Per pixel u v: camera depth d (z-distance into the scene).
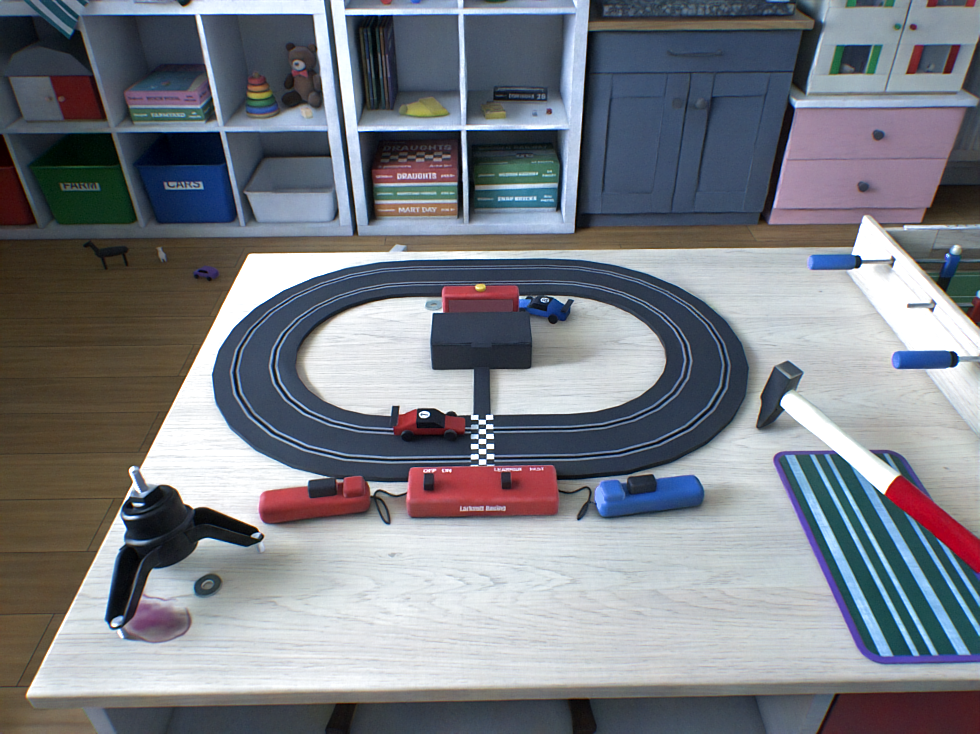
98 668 0.756
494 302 1.195
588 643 0.777
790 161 2.632
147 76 2.596
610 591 0.828
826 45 2.427
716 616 0.803
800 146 2.601
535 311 1.264
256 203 2.676
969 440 1.024
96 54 2.380
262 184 2.837
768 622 0.797
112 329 2.247
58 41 2.460
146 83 2.531
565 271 1.380
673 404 1.074
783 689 0.751
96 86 2.486
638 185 2.680
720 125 2.560
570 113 2.492
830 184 2.684
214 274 2.465
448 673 0.751
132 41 2.628
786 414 1.068
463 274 1.372
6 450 1.826
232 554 0.871
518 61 2.787
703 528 0.900
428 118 2.566
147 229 2.703
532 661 0.761
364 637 0.783
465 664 0.758
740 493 0.946
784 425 1.049
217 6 2.282
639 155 2.616
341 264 1.420
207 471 0.979
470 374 1.145
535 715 0.974
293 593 0.827
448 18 2.696
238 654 0.768
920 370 1.150
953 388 1.080
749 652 0.768
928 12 2.375
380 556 0.868
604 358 1.177
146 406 1.958
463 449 1.000
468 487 0.913
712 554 0.869
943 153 2.626
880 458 0.992
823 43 2.423
